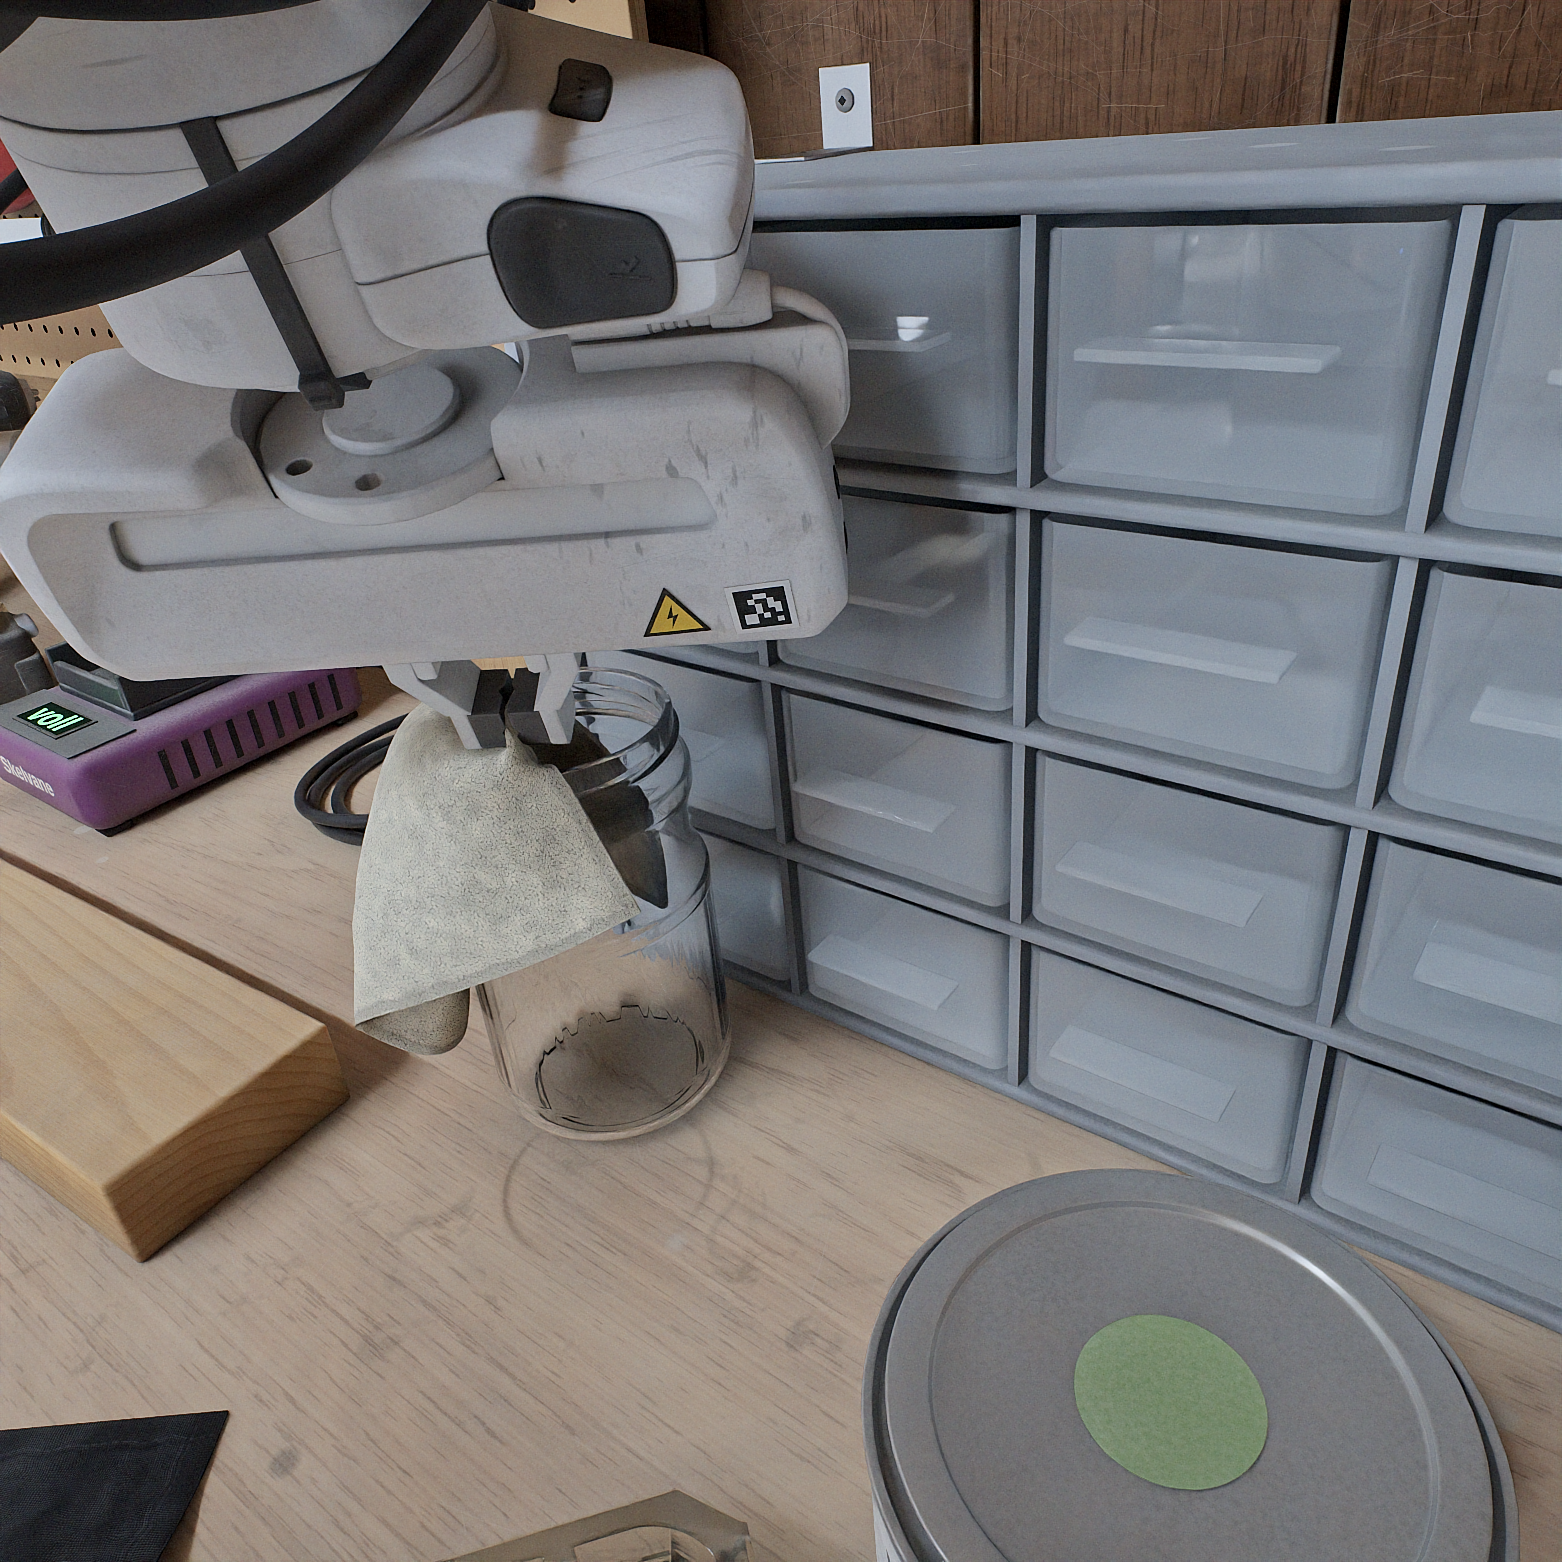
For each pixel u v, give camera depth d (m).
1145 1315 0.224
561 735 0.350
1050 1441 0.206
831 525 0.279
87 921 0.519
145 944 0.501
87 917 0.522
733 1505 0.318
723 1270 0.382
